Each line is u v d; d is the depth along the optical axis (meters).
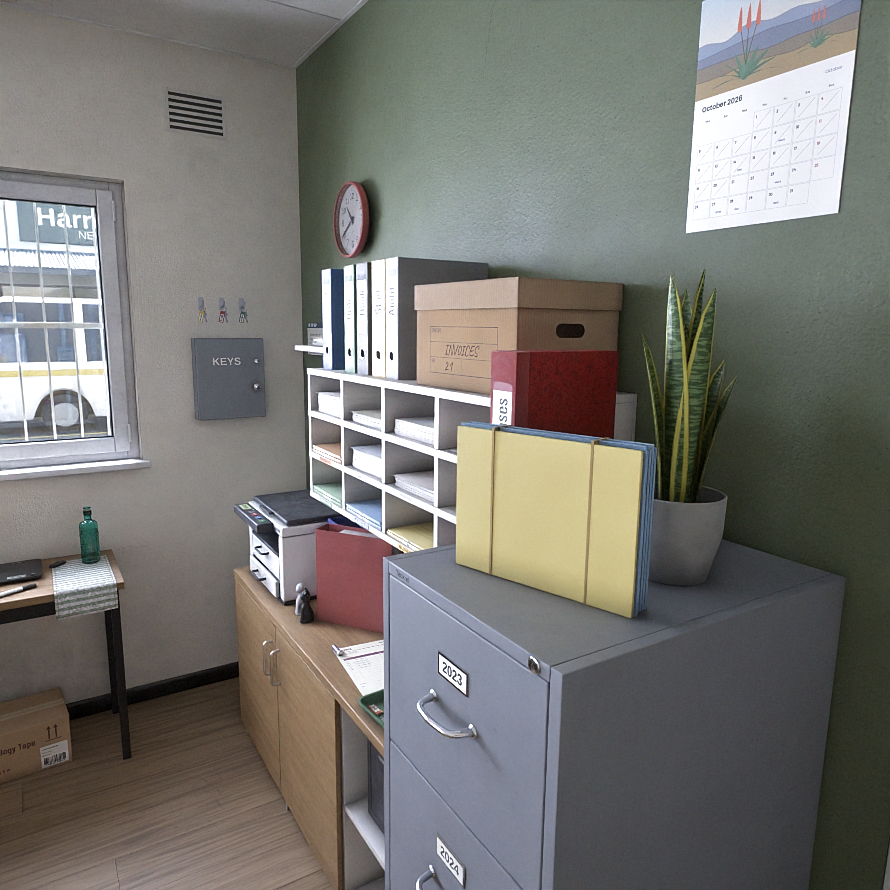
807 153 1.116
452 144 2.008
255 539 2.621
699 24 1.270
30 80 2.525
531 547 1.037
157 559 3.035
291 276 3.157
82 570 2.647
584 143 1.548
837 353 1.103
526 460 1.024
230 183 2.952
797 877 1.177
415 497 1.670
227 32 2.667
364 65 2.451
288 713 2.227
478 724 0.953
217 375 2.961
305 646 2.071
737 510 1.285
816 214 1.111
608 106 1.477
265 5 2.439
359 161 2.551
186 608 3.138
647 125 1.392
